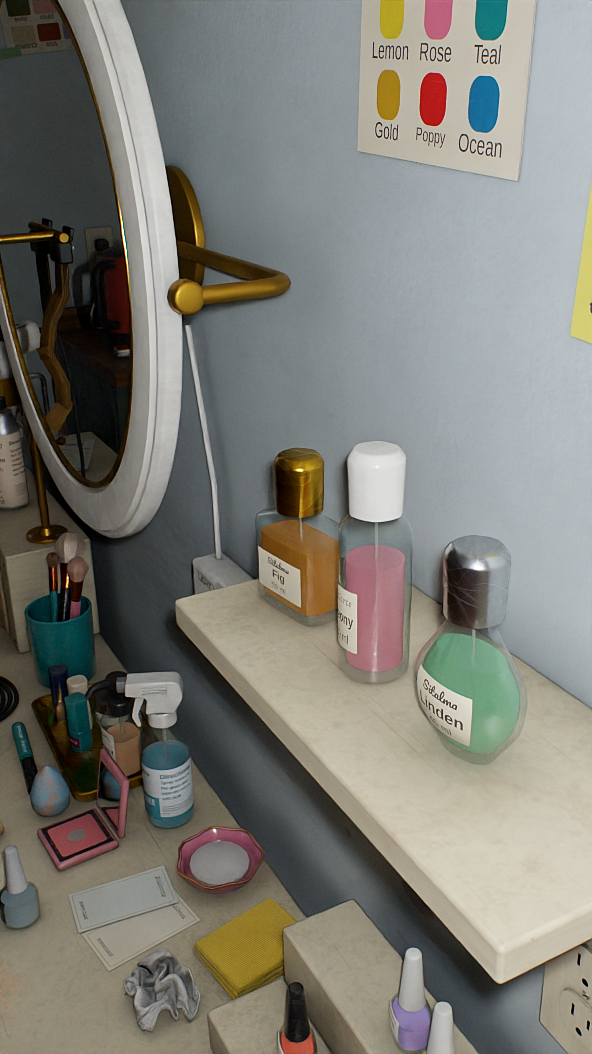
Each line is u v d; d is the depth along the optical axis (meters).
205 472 0.954
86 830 0.982
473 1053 0.657
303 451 0.599
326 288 0.681
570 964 0.580
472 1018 0.712
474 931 0.395
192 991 0.800
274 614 0.626
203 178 0.820
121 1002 0.807
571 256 0.473
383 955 0.732
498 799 0.461
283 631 0.606
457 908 0.404
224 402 0.878
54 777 1.000
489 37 0.490
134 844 0.975
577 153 0.457
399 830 0.443
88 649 1.226
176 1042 0.772
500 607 0.455
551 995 0.608
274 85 0.687
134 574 1.240
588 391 0.482
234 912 0.892
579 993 0.582
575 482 0.503
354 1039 0.676
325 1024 0.719
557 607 0.536
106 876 0.936
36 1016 0.796
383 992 0.703
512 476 0.546
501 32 0.482
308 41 0.637
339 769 0.483
